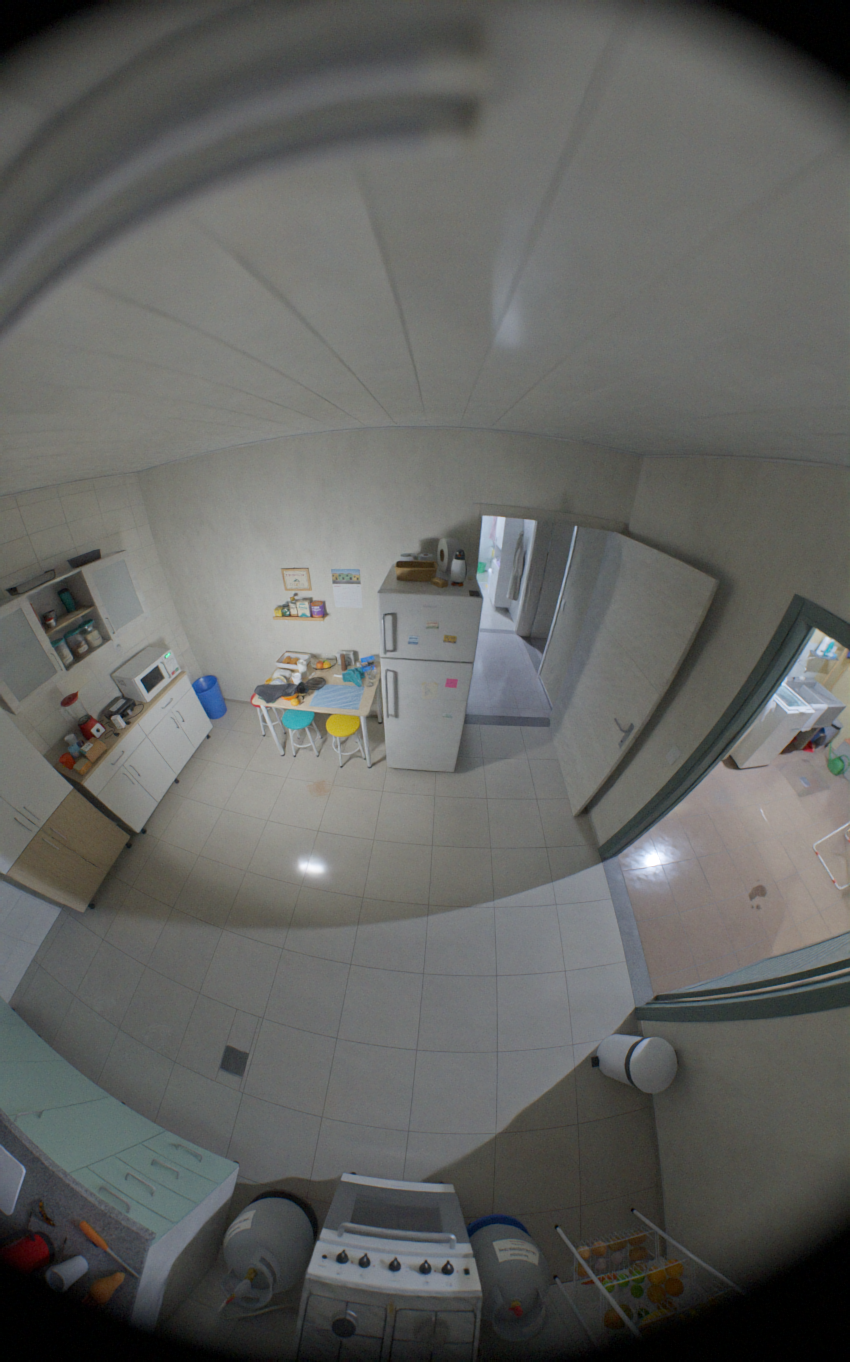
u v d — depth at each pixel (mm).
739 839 1617
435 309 375
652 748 1512
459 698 2017
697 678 1208
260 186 95
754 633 864
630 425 947
